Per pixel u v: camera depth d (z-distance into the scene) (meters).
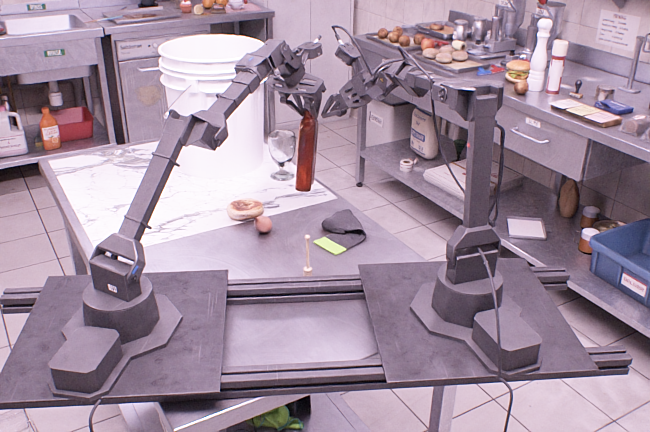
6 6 3.959
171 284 1.373
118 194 1.844
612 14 2.969
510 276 1.419
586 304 2.964
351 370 1.157
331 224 1.657
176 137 1.220
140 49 3.863
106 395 1.084
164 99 4.068
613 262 2.617
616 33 2.974
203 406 1.130
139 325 1.189
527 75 2.828
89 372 1.056
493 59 3.204
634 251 2.872
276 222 1.715
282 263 1.540
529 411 2.374
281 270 1.513
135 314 1.175
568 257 2.857
